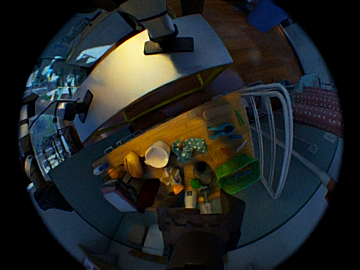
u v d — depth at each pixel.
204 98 1.113
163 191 0.535
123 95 0.343
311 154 0.220
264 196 0.311
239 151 0.424
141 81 0.324
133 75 0.316
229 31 0.737
